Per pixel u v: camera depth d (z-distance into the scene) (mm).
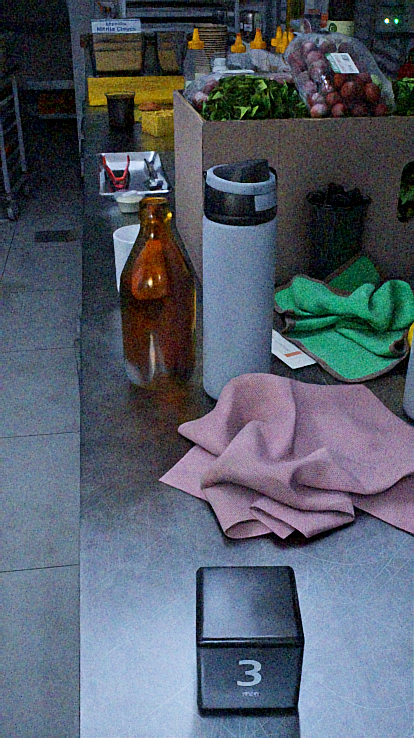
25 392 2536
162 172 1576
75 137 6371
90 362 851
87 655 487
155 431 725
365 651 490
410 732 436
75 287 3366
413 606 525
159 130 1987
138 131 2058
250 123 936
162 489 645
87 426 733
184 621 514
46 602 1694
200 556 571
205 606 442
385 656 487
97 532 595
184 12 3986
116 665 480
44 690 1483
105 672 475
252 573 466
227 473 616
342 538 589
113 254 1170
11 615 1658
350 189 1004
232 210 664
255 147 952
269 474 597
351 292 980
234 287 699
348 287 982
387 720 444
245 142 947
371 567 560
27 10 6433
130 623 512
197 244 1059
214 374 756
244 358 737
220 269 695
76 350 1136
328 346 879
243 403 710
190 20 4374
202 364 847
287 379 724
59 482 2093
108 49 2957
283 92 982
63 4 6455
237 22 4032
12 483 2088
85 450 696
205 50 3017
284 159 967
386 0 4449
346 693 461
